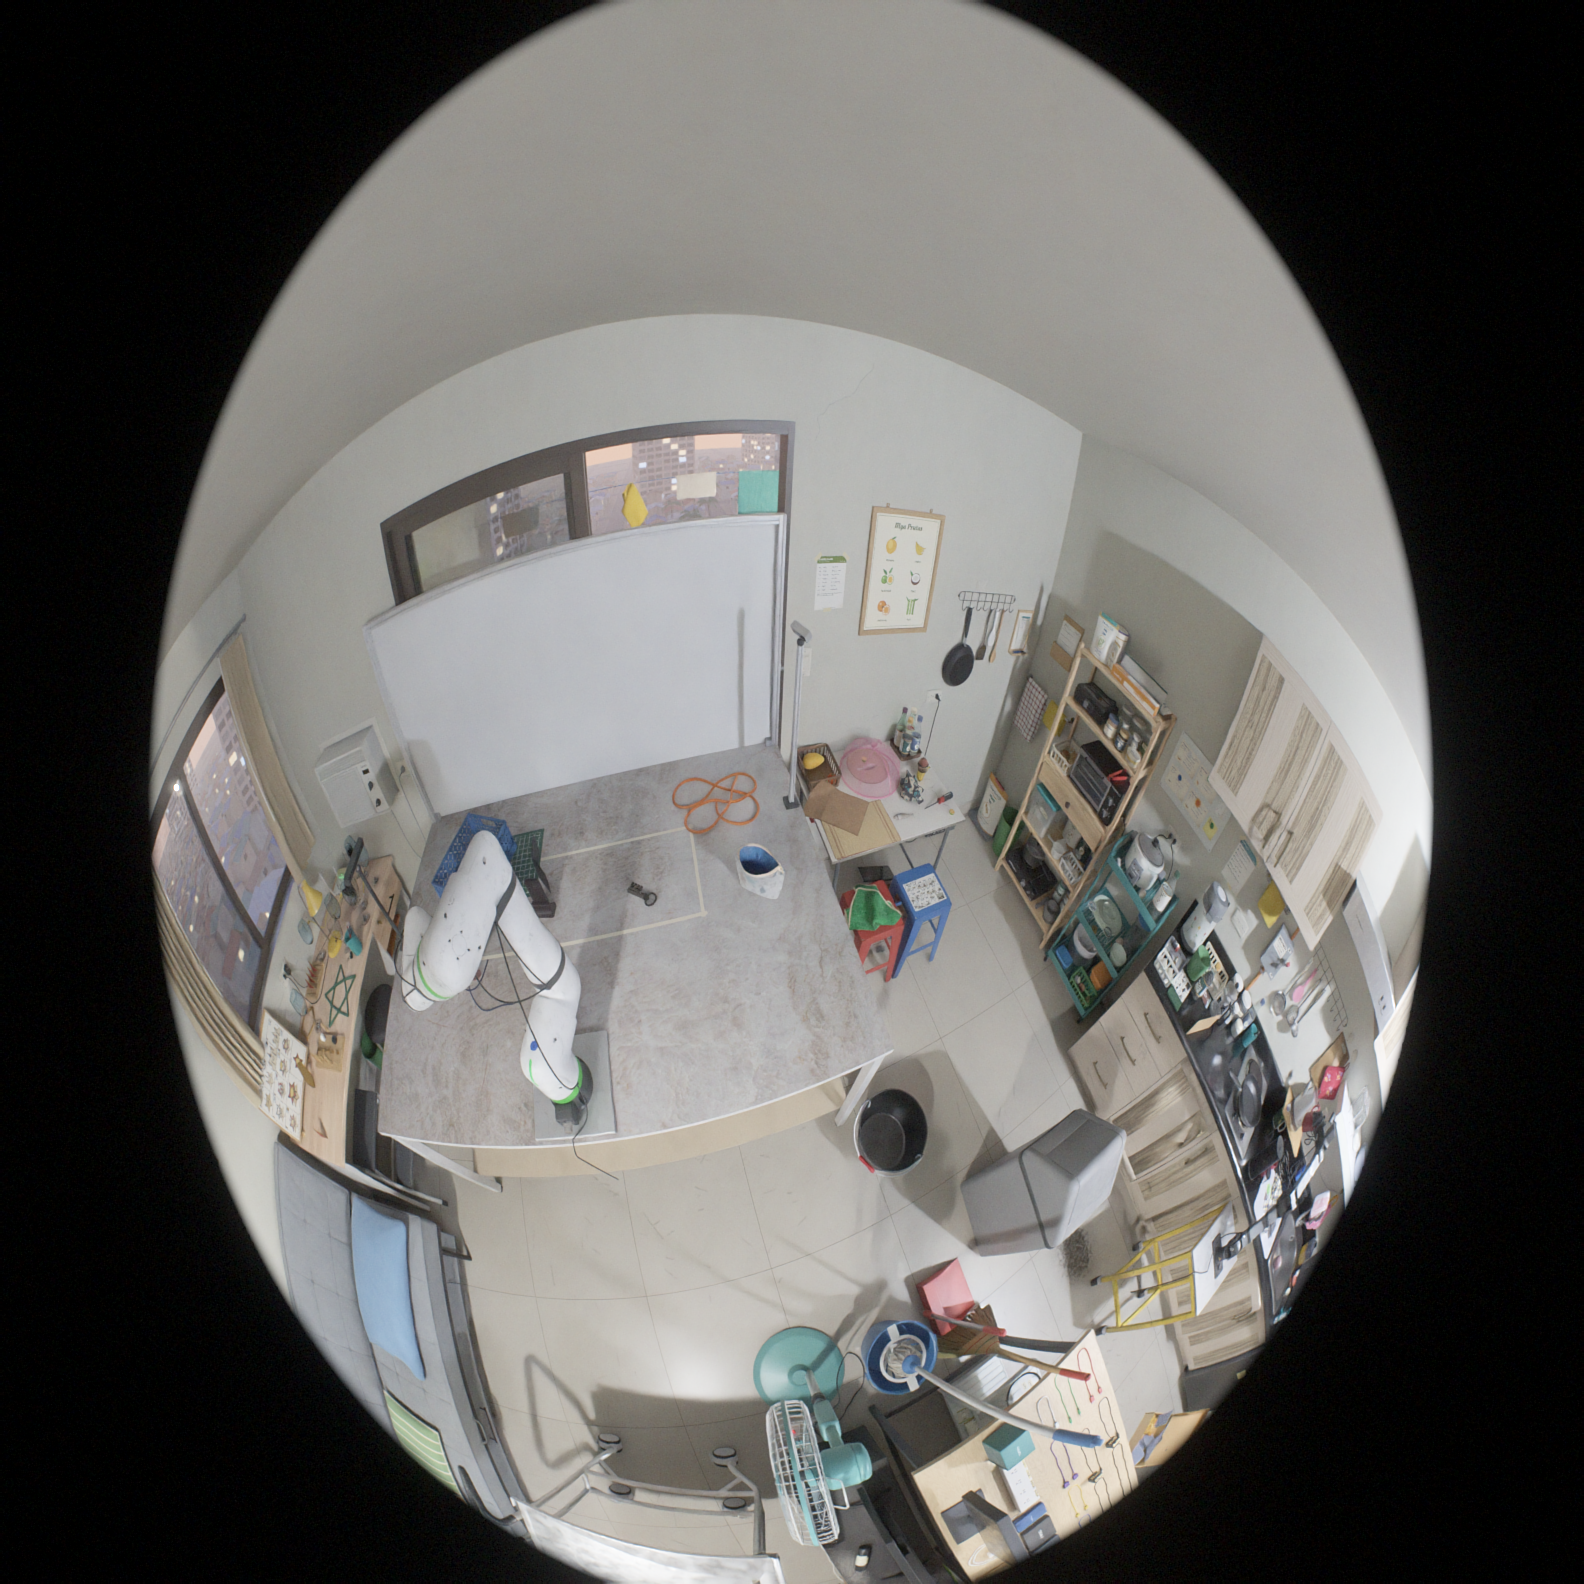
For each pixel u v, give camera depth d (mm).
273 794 789
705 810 1738
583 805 1704
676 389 1158
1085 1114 1117
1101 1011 2061
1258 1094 698
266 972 577
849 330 1187
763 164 244
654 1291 1158
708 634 1655
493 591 1214
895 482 1613
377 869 1480
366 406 456
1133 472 1402
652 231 396
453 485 981
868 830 1972
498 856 717
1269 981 870
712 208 353
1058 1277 1091
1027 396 1436
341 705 1088
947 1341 955
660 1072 1062
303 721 964
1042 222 214
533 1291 986
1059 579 2147
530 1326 854
